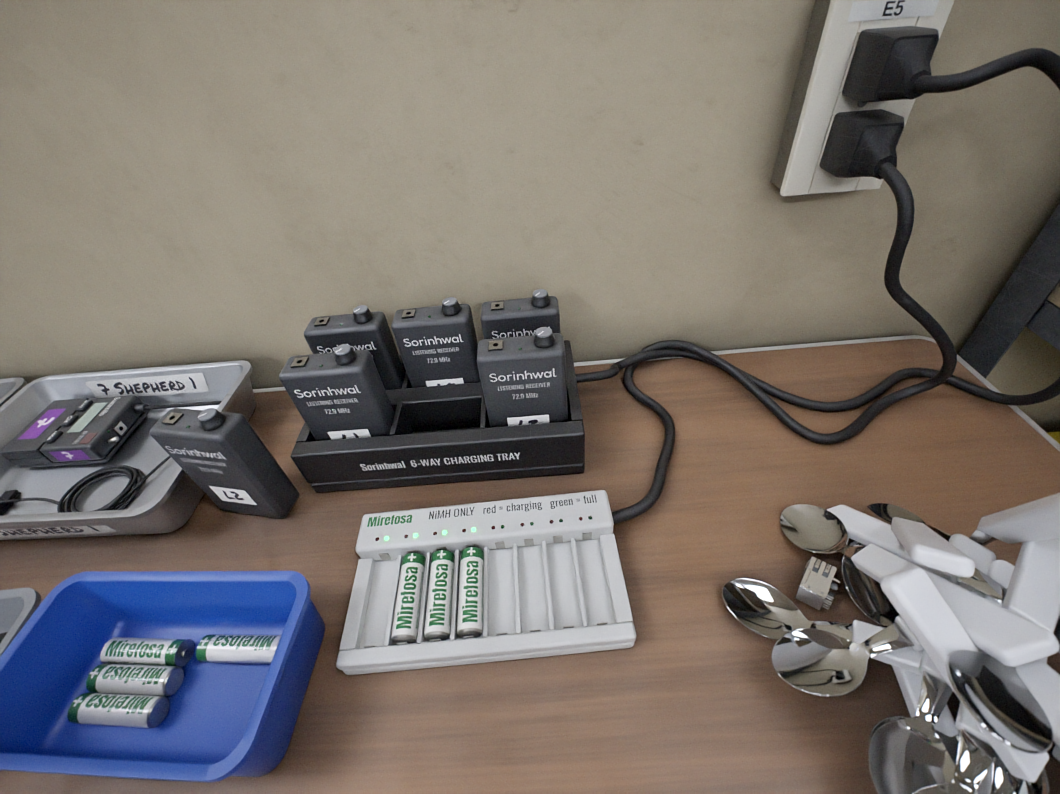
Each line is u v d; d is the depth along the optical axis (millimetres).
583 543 292
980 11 272
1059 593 187
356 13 266
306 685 246
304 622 243
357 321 332
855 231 368
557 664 251
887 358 411
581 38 278
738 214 356
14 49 270
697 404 388
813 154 303
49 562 323
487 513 295
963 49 285
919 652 219
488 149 319
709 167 332
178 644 257
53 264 364
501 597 271
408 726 234
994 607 179
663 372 422
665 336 434
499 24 272
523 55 283
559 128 312
